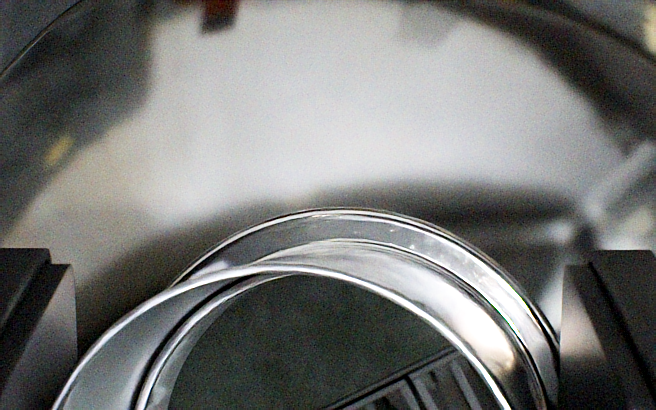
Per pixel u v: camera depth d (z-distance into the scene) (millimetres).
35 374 137
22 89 204
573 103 185
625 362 130
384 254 169
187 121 187
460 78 184
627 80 188
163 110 189
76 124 194
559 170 181
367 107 182
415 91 183
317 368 1368
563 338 156
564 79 186
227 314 1385
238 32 191
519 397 144
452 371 1335
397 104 182
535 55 187
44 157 195
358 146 180
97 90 195
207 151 184
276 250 175
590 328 140
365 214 174
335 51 187
